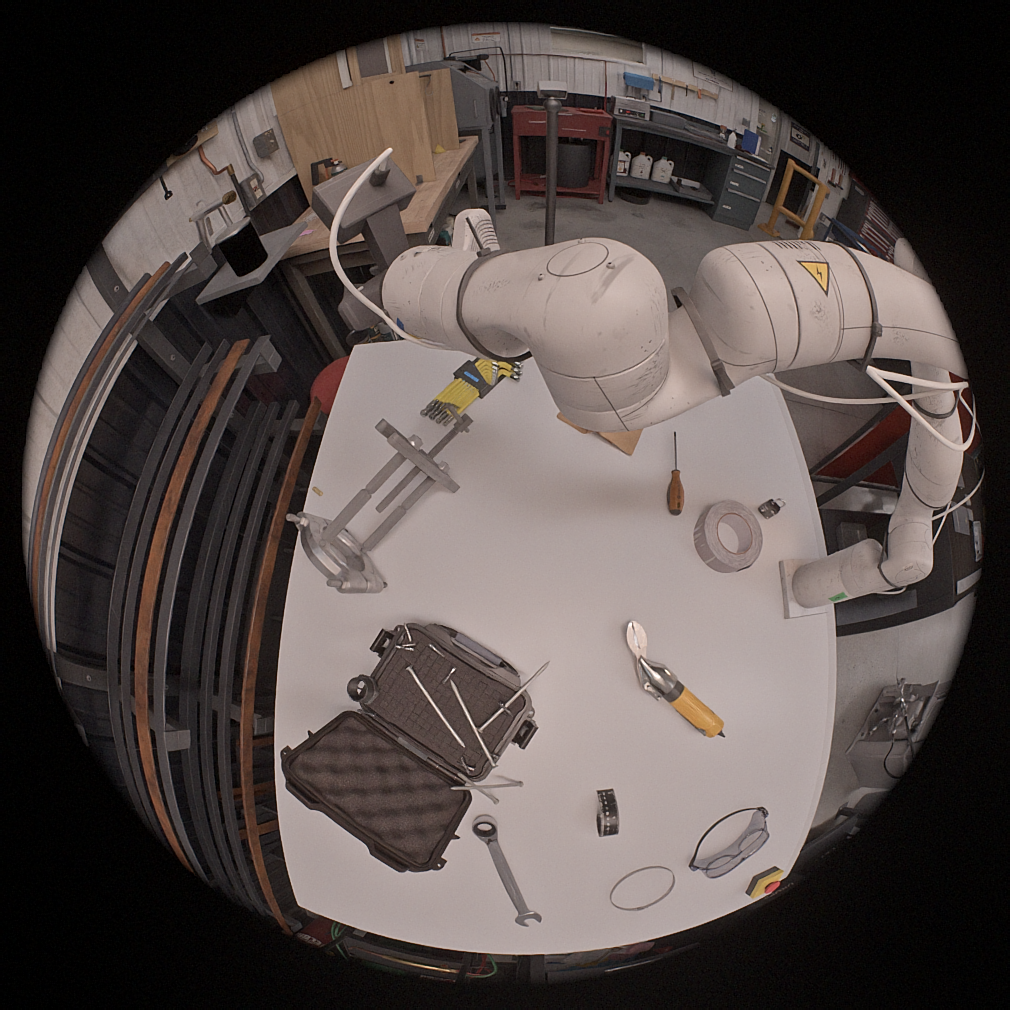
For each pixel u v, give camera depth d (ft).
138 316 1.159
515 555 2.124
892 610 3.177
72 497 1.231
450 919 1.221
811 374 5.513
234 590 2.362
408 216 2.796
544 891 1.321
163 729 1.189
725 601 1.935
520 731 1.581
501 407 2.523
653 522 2.151
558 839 1.478
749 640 1.830
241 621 3.256
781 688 1.686
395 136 2.567
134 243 1.138
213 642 2.235
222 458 2.978
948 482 0.520
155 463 1.858
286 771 1.057
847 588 1.378
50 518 0.708
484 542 2.163
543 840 1.481
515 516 2.214
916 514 0.915
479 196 8.568
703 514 2.091
